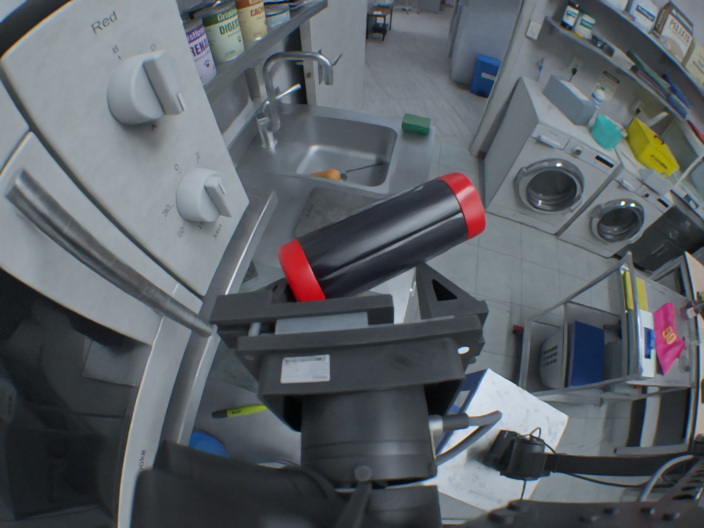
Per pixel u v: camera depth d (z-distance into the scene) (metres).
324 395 0.108
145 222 0.150
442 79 2.651
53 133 0.065
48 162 0.068
